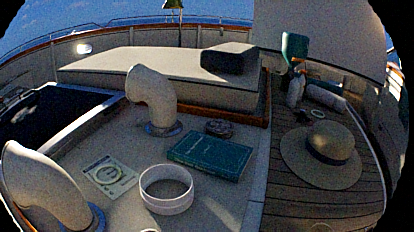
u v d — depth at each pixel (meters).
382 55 0.964
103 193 0.405
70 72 0.949
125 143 0.583
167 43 2.956
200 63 0.866
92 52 2.711
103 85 0.908
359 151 0.551
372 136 1.560
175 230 0.339
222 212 0.384
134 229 0.331
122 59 1.083
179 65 0.943
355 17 0.940
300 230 0.320
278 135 0.649
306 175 0.465
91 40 2.601
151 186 0.442
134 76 0.558
